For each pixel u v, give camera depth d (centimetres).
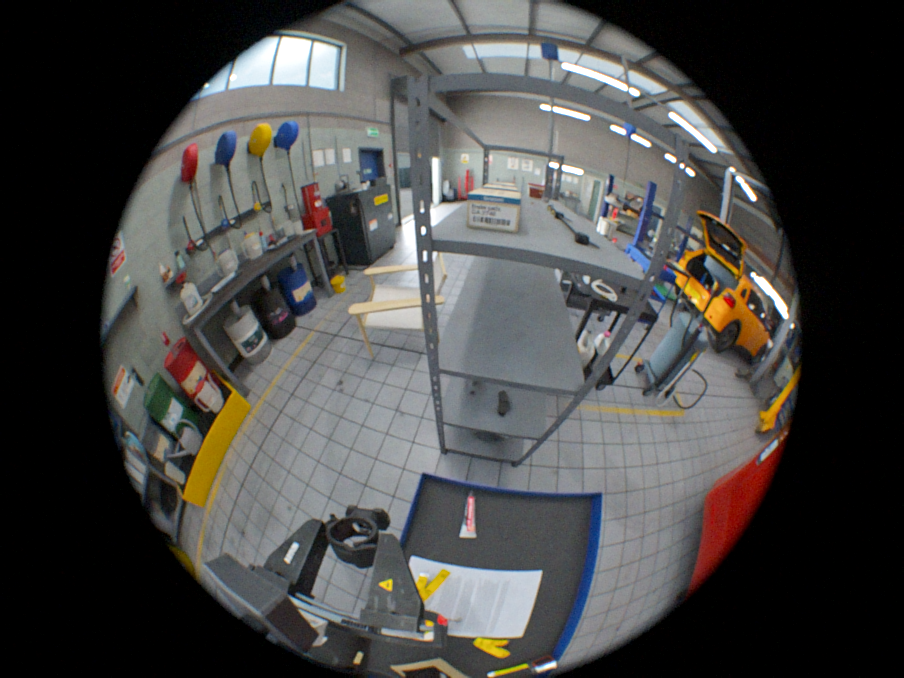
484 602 20.8
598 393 153.8
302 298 222.9
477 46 183.9
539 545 30.7
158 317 57.5
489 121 572.6
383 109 273.1
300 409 143.3
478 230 42.8
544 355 67.5
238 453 102.3
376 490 106.5
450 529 35.6
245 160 101.3
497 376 61.9
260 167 126.6
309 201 201.8
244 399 141.4
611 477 101.5
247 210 136.9
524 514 37.2
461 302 89.1
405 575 8.0
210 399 93.6
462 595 22.7
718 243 138.6
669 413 126.3
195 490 48.5
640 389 151.2
